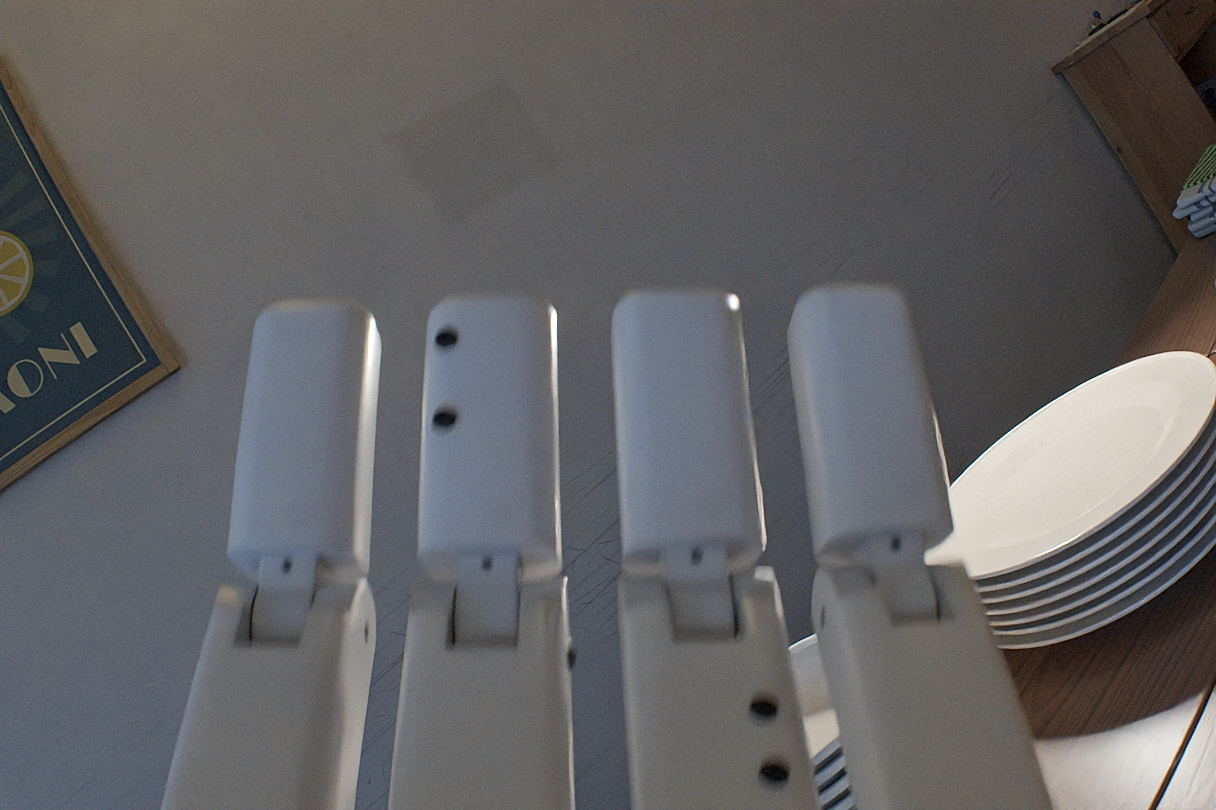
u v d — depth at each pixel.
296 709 0.078
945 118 2.661
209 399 1.549
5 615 1.290
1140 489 0.565
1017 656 0.662
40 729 1.265
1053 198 2.812
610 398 1.900
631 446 0.098
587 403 1.875
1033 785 0.071
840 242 2.306
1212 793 0.398
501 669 0.082
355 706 0.086
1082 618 0.605
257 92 1.737
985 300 2.502
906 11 2.743
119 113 1.596
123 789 1.300
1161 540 0.572
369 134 1.823
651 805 0.072
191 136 1.653
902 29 2.701
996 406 2.406
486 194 1.903
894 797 0.073
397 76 1.887
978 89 2.793
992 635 0.086
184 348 1.551
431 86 1.916
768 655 0.084
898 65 2.633
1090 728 0.524
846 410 0.099
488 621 0.089
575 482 1.816
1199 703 0.467
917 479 0.096
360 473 0.098
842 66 2.513
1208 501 0.561
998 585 0.614
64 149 1.530
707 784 0.073
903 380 0.101
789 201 2.267
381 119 1.844
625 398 0.100
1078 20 3.300
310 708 0.078
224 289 1.611
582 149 2.039
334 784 0.076
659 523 0.093
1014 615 0.632
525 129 1.989
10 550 1.322
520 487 0.094
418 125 1.877
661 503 0.094
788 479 2.038
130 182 1.577
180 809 0.069
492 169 1.926
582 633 1.736
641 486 0.095
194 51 1.697
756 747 0.076
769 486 2.011
